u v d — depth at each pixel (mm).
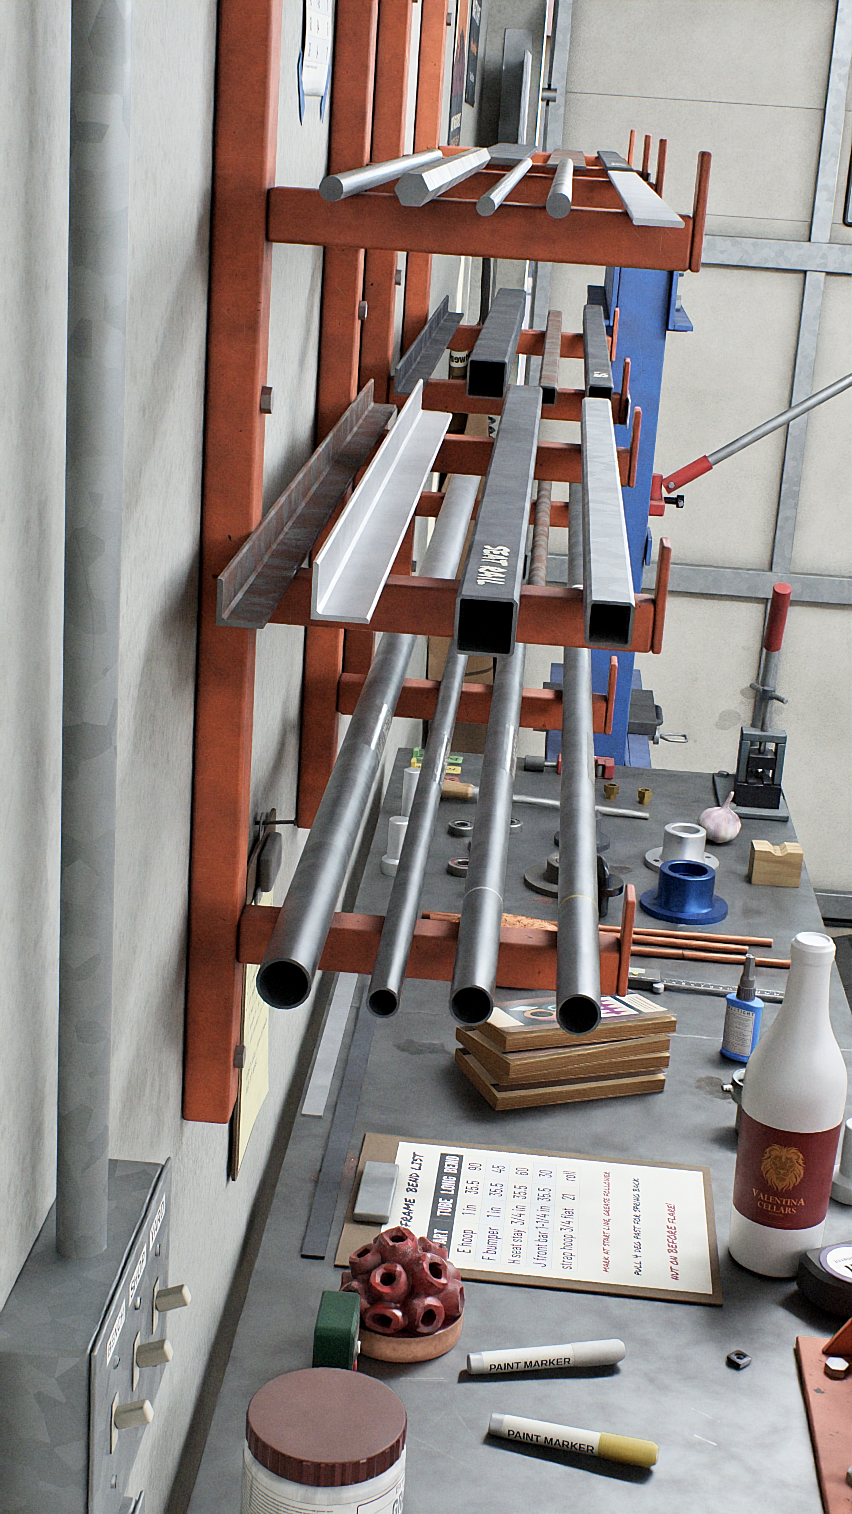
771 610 2746
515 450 1523
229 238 1162
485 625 1129
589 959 1204
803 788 4817
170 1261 1337
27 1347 848
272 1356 1537
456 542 2283
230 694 1241
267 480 1494
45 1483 865
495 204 1008
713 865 2589
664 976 2265
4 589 780
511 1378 1530
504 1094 1936
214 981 1297
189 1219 1408
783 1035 1642
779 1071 1637
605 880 2388
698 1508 1400
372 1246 1568
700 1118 1948
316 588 1121
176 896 1241
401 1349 1535
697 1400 1519
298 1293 1620
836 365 4528
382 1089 1963
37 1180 922
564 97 4372
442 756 1583
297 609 1228
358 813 1426
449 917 2364
